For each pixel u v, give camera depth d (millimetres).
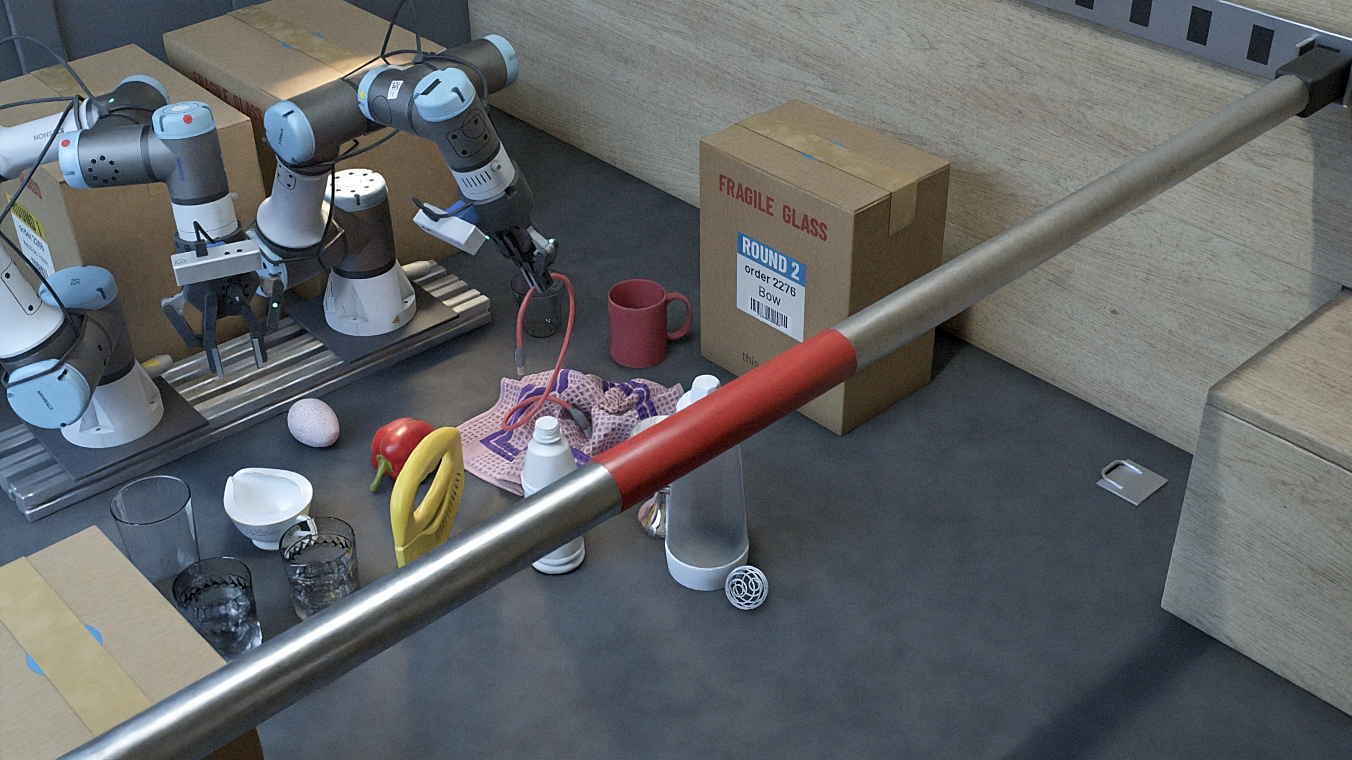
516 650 1744
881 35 2122
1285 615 1654
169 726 890
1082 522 1909
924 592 1811
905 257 1982
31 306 1784
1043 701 1669
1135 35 1814
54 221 2040
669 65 2481
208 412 2054
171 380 2116
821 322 1991
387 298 2178
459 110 1643
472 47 1775
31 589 1339
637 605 1800
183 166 1658
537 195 2618
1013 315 2149
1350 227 1723
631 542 1891
